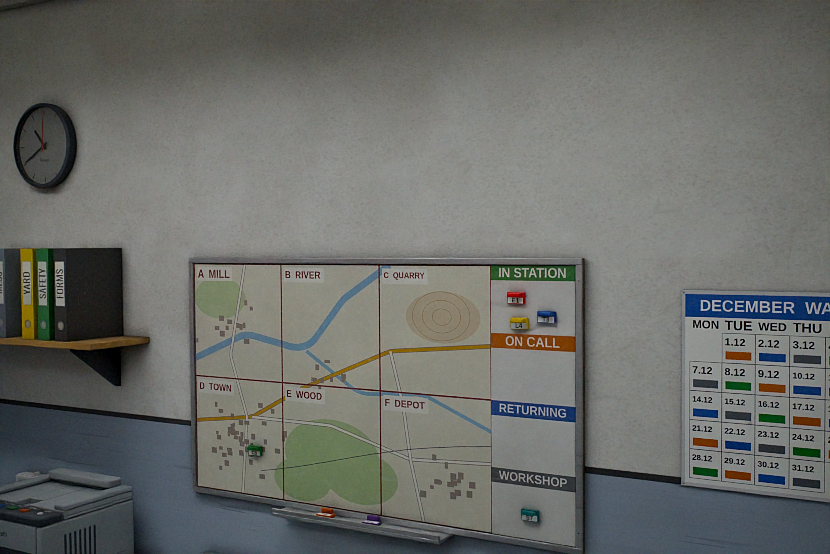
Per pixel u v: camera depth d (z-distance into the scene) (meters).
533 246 2.643
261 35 3.093
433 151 2.790
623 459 2.534
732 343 2.375
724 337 2.384
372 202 2.902
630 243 2.505
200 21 3.221
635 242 2.498
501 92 2.675
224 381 3.198
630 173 2.499
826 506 2.285
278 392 3.085
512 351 2.665
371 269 2.890
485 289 2.701
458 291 2.744
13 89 3.711
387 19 2.853
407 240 2.845
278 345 3.078
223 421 3.206
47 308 3.274
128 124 3.407
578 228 2.575
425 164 2.805
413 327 2.823
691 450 2.435
